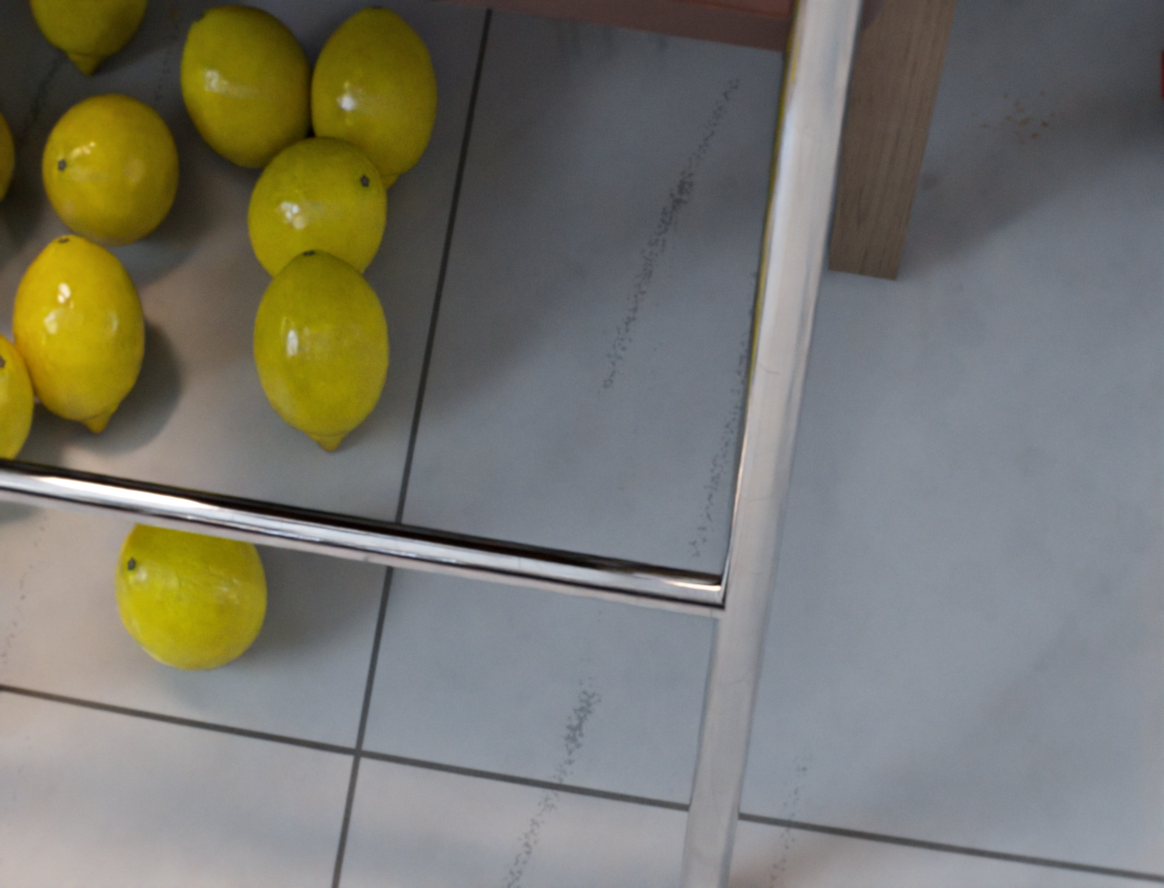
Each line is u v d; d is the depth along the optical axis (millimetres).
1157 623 1083
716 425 1124
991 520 1105
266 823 1034
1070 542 1101
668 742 1054
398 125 1136
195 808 1036
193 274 1156
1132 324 1153
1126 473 1117
